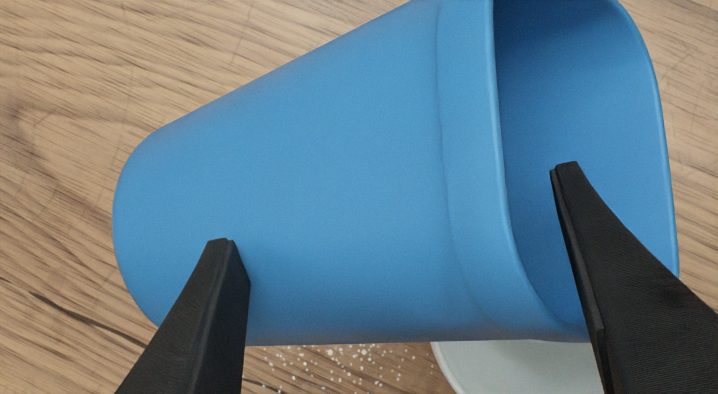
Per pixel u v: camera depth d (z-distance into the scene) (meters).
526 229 0.219
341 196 0.176
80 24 0.520
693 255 0.483
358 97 0.176
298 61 0.196
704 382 0.122
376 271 0.173
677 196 0.484
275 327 0.200
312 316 0.190
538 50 0.212
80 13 0.520
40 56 0.523
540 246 0.216
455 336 0.183
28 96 0.524
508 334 0.175
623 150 0.209
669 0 0.483
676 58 0.483
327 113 0.181
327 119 0.181
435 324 0.175
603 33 0.206
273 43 0.508
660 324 0.134
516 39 0.209
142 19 0.516
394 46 0.173
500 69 0.217
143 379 0.154
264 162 0.190
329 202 0.178
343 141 0.177
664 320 0.134
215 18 0.511
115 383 0.521
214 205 0.198
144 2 0.516
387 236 0.169
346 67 0.181
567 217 0.164
